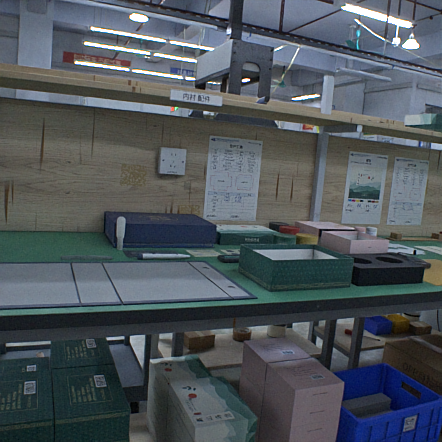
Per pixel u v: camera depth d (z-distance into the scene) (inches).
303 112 55.30
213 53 162.58
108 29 256.74
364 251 55.61
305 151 66.88
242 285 38.48
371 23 302.15
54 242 48.57
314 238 54.39
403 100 355.97
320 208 68.16
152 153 57.87
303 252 45.52
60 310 28.70
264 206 65.61
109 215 53.04
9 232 51.61
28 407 36.24
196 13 162.76
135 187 57.70
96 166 55.34
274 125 157.31
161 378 52.07
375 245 56.18
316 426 46.95
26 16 284.53
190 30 306.85
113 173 56.31
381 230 75.29
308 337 102.18
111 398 39.05
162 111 302.84
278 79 481.36
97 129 54.67
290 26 327.97
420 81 349.64
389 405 64.07
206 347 84.28
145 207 58.65
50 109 52.15
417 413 55.80
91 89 46.67
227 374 88.84
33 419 34.69
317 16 299.52
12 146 51.15
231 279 39.71
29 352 75.80
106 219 55.24
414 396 62.43
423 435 57.20
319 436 47.37
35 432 34.74
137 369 73.88
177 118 58.43
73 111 53.22
